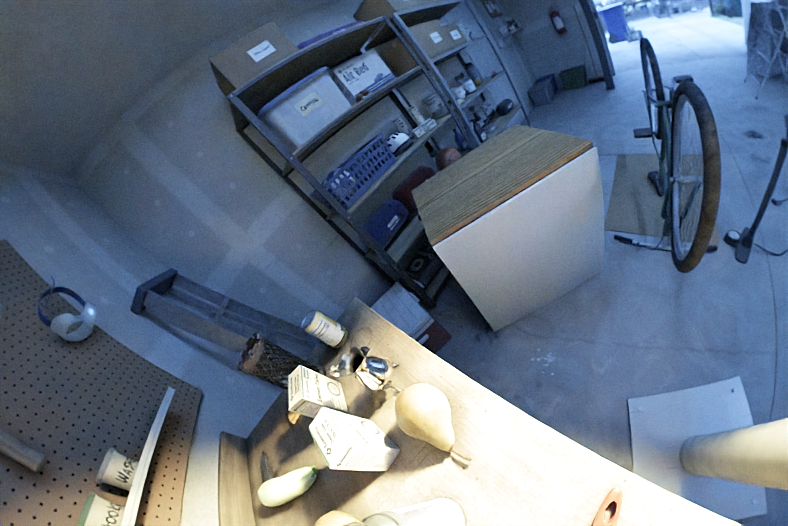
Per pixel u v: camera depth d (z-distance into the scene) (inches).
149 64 21.57
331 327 20.41
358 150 59.11
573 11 64.96
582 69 85.10
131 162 29.00
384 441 11.13
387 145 51.25
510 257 34.32
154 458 9.36
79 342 9.69
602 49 61.15
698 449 8.70
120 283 21.52
